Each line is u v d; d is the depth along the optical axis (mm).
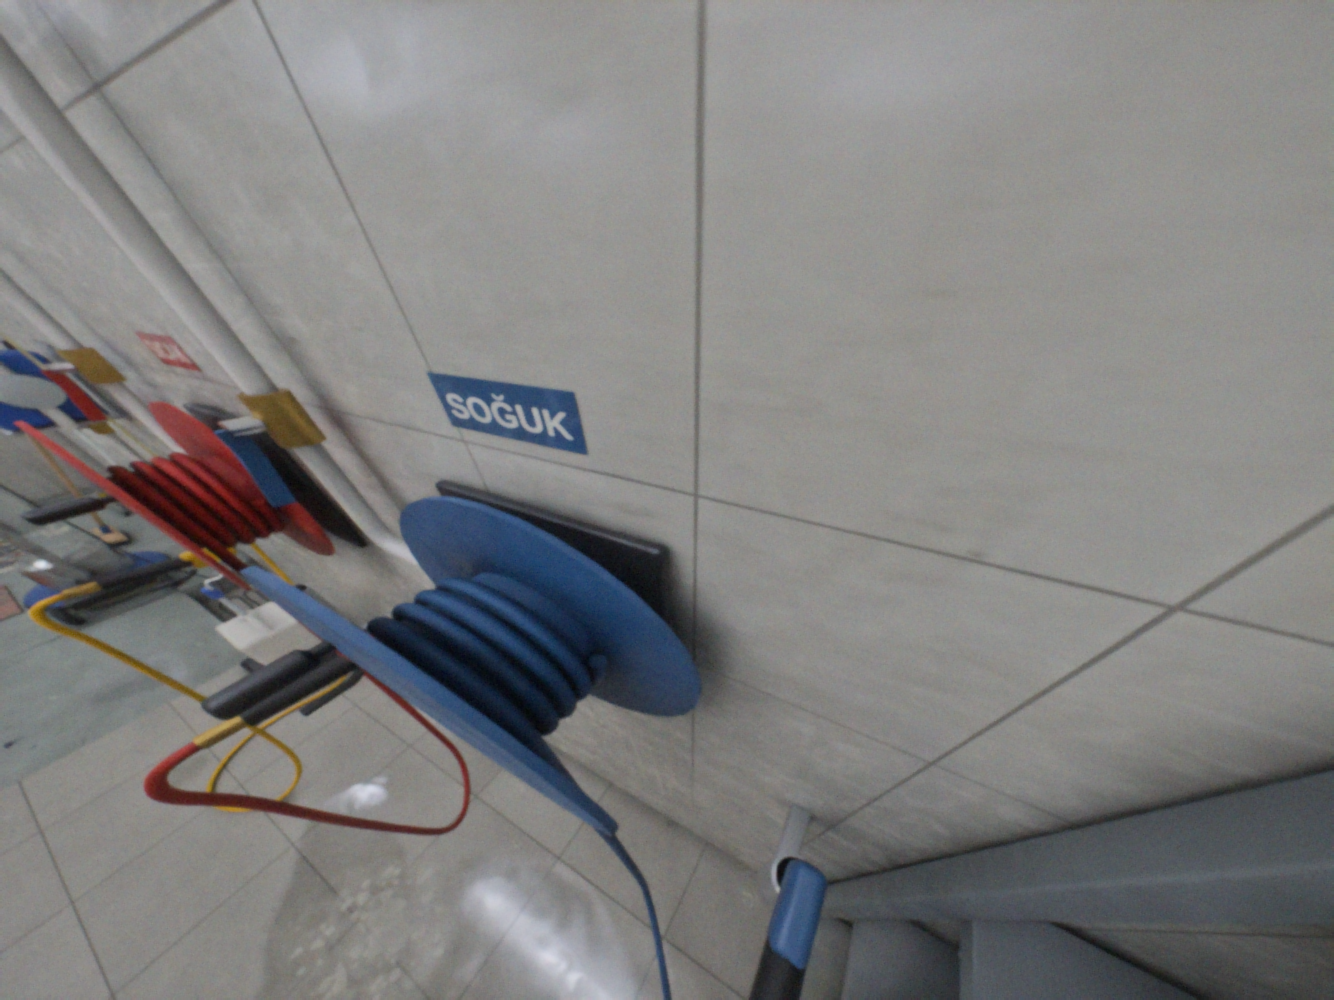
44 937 940
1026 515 149
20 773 1252
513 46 128
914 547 181
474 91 142
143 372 614
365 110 166
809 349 147
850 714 303
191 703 1464
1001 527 157
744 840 839
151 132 238
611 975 885
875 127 104
